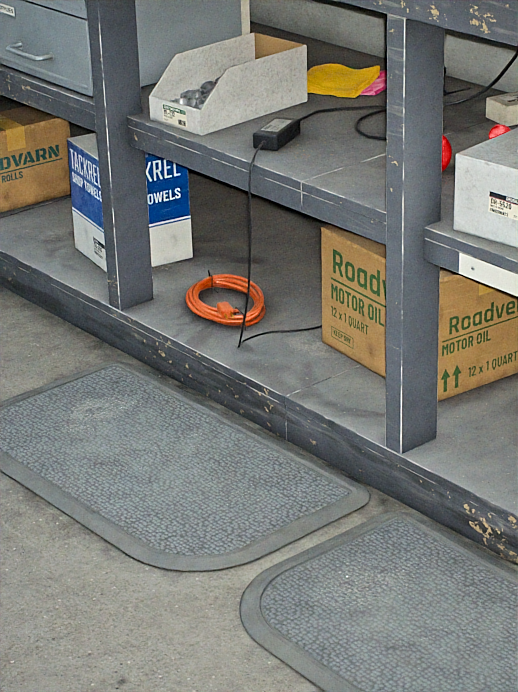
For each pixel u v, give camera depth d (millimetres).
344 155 3052
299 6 3790
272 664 2502
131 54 3263
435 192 2713
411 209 2688
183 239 3672
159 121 3260
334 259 3170
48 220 3935
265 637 2550
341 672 2461
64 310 3631
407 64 2577
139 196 3388
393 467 2897
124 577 2726
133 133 3303
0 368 3441
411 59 2579
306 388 3110
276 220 3891
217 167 3119
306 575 2695
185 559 2750
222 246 3756
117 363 3421
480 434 2930
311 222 3873
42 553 2799
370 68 3444
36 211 3991
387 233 2722
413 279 2746
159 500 2922
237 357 3238
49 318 3659
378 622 2572
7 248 3783
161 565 2745
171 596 2672
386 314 2786
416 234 2715
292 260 3670
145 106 3357
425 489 2846
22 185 3998
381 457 2915
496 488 2762
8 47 3533
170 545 2789
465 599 2621
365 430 2956
